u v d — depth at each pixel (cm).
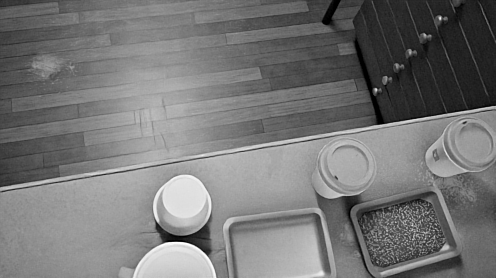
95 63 185.7
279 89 192.4
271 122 187.1
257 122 186.4
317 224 82.9
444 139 81.6
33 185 79.8
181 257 76.4
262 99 189.9
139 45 190.7
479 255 85.8
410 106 159.8
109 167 173.0
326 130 189.1
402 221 85.3
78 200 79.9
